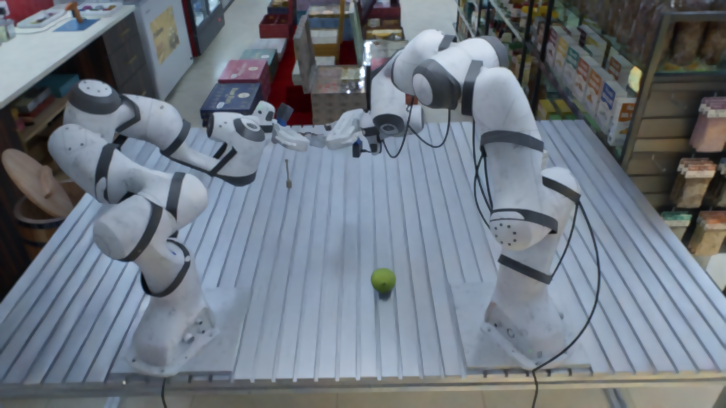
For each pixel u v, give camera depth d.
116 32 3.902
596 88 2.324
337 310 1.385
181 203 1.131
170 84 4.917
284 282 1.477
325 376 1.216
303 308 1.410
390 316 1.364
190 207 1.148
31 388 1.228
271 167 1.997
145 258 1.104
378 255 1.564
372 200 1.824
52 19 3.807
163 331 1.205
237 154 1.468
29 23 3.724
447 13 7.049
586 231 1.639
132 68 4.158
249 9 7.415
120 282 1.490
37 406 2.233
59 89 3.575
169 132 1.376
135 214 1.064
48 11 3.973
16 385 1.221
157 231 1.092
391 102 1.472
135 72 4.218
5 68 3.036
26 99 3.374
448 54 1.101
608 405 1.973
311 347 1.286
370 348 1.280
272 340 1.307
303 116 2.802
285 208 1.794
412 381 1.223
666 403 2.186
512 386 1.251
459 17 5.969
